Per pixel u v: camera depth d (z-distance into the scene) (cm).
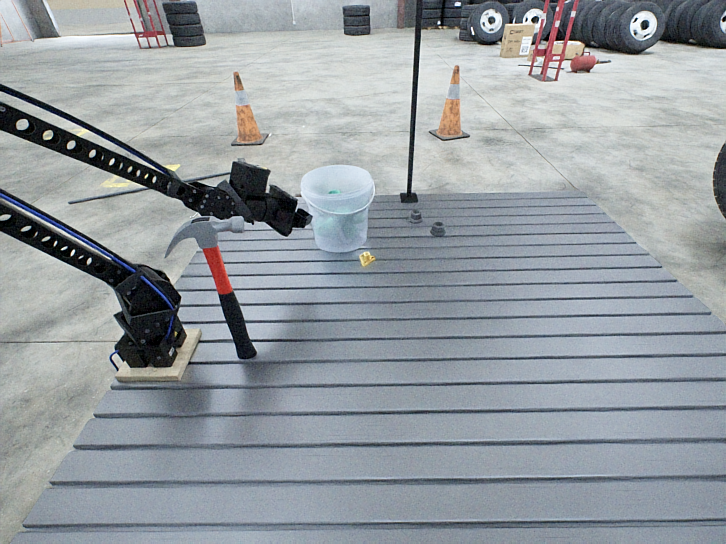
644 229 249.2
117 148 408.3
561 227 112.8
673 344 75.7
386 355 75.2
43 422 146.8
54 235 52.6
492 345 76.7
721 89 554.0
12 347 178.7
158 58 971.4
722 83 585.0
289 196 81.0
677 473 56.0
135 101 585.5
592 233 110.6
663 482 55.0
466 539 50.0
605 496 53.7
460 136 404.9
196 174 343.7
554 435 61.1
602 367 71.6
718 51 837.6
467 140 400.3
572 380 69.8
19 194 318.2
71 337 183.0
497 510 52.6
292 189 312.7
